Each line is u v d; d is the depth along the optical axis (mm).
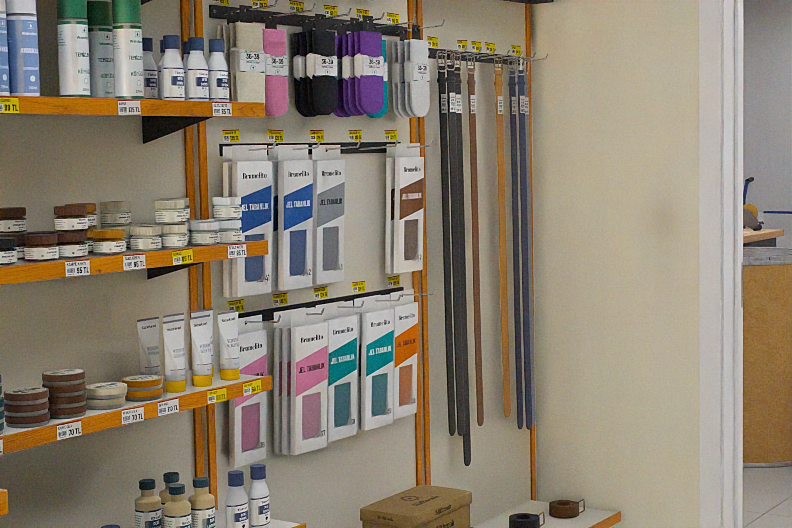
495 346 4108
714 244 3985
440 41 3807
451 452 3922
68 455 2734
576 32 4187
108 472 2825
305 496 3370
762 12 9442
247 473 3187
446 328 3810
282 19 3232
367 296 3550
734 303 4063
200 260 2698
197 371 2784
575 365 4279
